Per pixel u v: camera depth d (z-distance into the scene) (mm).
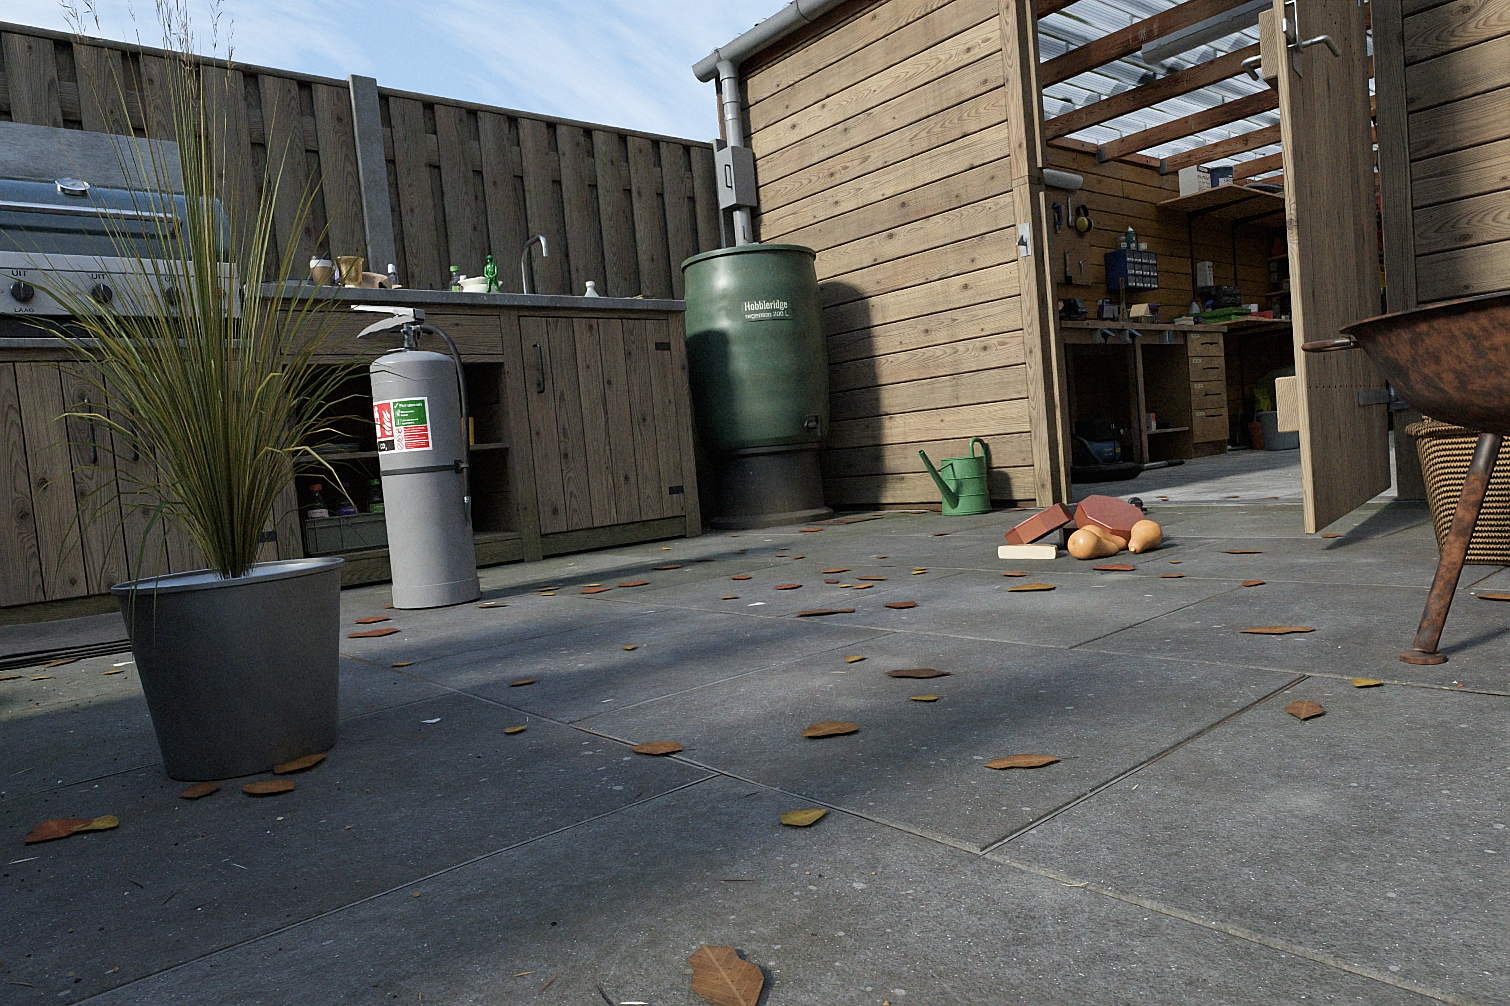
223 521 1092
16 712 1531
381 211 3683
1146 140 6680
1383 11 2677
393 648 1814
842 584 2114
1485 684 980
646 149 4495
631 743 1051
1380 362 1132
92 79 3124
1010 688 1131
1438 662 1069
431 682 1480
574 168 4250
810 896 652
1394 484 3304
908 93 3943
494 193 4008
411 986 582
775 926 615
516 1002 554
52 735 1345
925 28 3847
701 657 1473
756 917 629
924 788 832
